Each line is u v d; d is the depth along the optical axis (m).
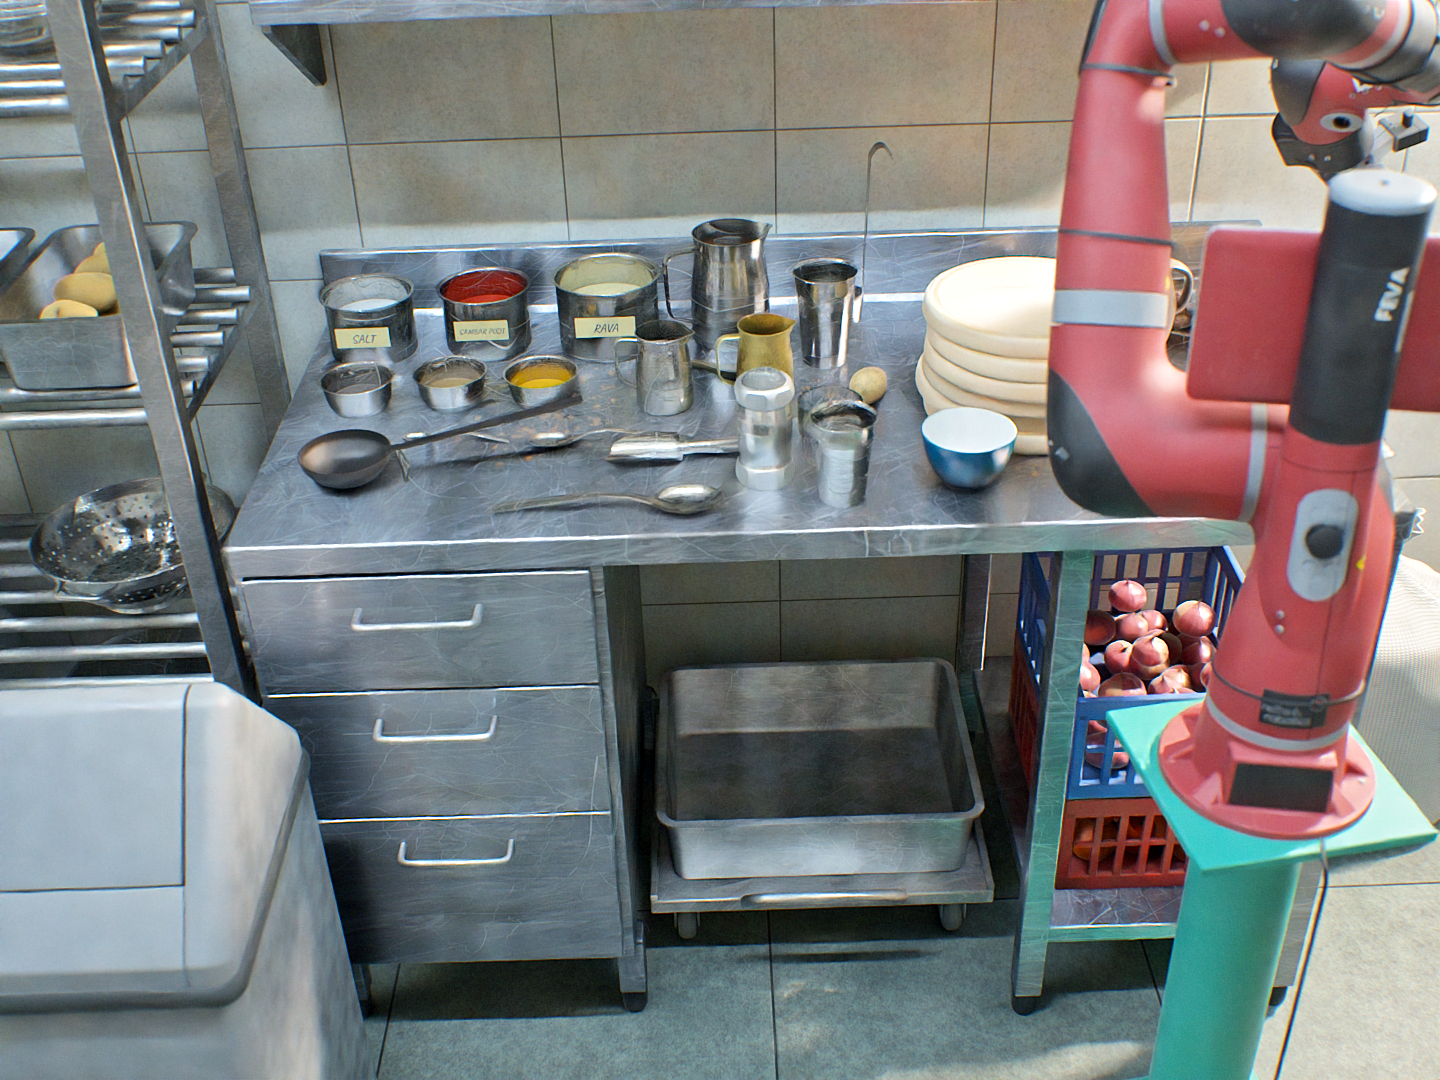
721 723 2.574
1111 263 1.418
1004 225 2.261
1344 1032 2.191
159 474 2.349
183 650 2.139
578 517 1.800
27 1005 1.509
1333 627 1.403
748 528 1.769
